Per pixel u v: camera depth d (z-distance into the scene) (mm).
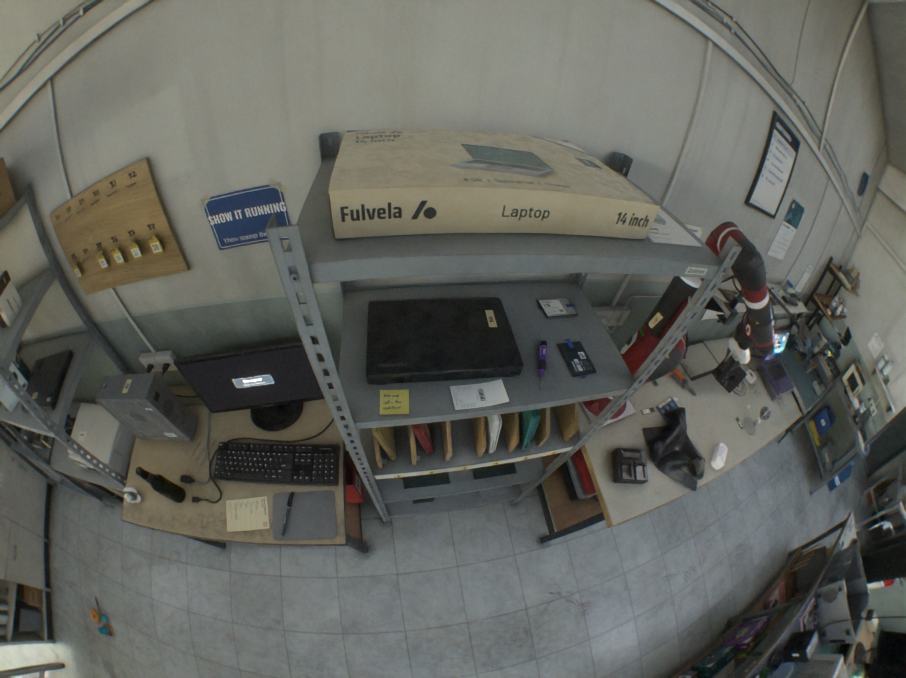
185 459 892
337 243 358
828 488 1225
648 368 640
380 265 350
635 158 660
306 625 1103
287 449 949
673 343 577
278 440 984
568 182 378
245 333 947
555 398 681
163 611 917
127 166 452
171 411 836
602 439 1051
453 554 1411
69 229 470
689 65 422
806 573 601
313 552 1361
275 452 943
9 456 585
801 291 1266
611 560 1358
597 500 1362
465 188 336
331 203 323
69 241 495
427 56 464
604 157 660
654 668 833
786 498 1370
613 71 483
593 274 969
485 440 881
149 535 1207
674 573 1245
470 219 368
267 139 537
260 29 349
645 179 708
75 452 567
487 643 1105
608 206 373
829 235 844
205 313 853
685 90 486
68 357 646
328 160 562
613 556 1372
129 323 804
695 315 511
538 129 603
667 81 478
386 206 339
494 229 384
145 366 934
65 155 315
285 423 1021
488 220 373
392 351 697
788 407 1126
